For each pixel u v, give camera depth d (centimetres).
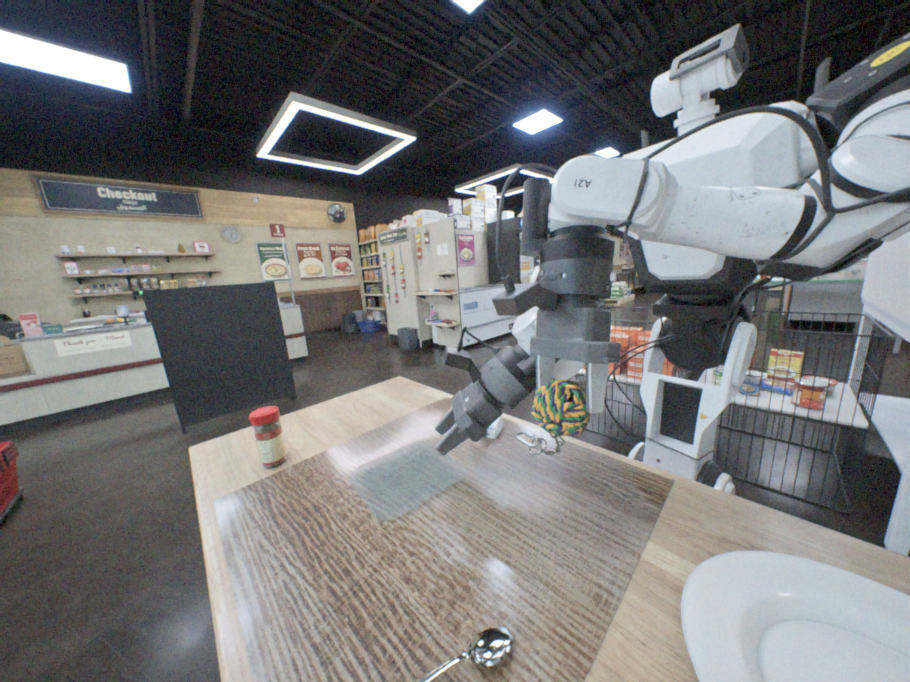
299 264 637.1
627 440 196.6
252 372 280.4
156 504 170.1
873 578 32.8
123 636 105.2
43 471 212.1
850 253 34.4
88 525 158.1
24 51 284.3
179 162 497.4
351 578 37.0
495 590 34.4
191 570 128.1
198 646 100.5
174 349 241.8
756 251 32.0
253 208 571.5
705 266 55.7
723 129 48.0
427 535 42.3
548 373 43.1
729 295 61.2
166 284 487.1
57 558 139.2
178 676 93.0
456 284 405.9
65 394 298.9
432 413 79.1
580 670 27.1
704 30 419.7
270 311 285.4
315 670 28.5
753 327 62.1
